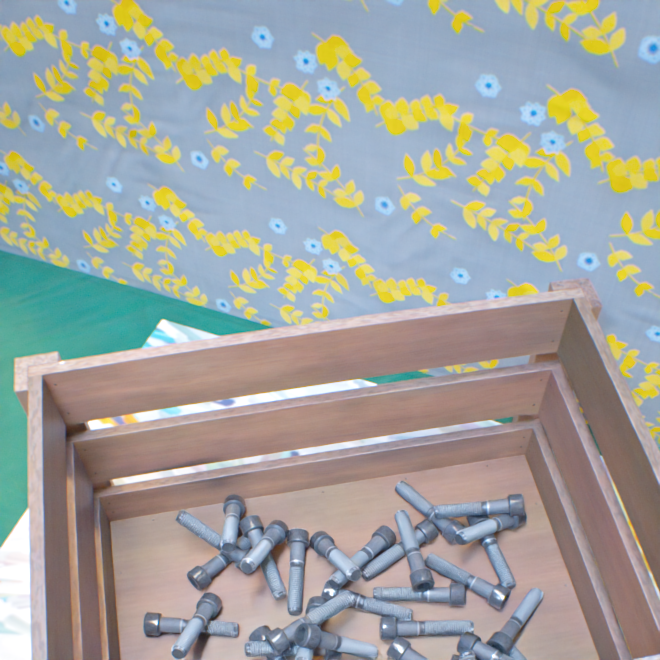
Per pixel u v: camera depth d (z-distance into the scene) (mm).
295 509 697
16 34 626
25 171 759
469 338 580
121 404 570
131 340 812
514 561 674
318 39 542
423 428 664
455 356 594
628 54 474
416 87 547
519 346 597
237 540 669
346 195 648
